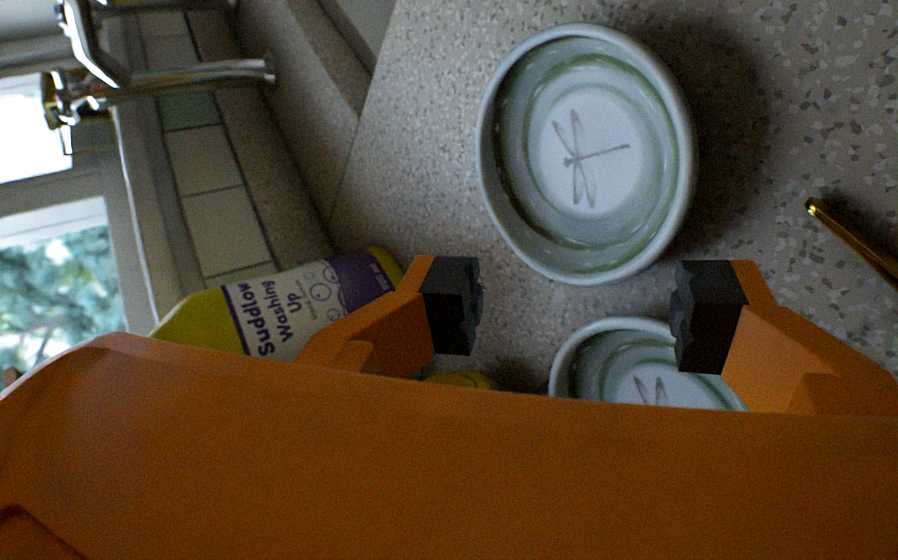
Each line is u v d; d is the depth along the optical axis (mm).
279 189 462
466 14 202
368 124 318
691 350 74
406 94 266
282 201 454
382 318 85
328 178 412
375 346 86
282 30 426
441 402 54
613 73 136
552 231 178
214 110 513
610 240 155
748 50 105
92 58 360
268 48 478
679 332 79
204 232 420
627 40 117
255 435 56
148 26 574
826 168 95
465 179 238
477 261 101
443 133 244
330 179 408
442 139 246
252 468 51
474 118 219
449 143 242
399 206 308
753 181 114
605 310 176
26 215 555
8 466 58
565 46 142
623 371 164
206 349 77
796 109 98
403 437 51
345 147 362
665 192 130
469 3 198
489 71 200
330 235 445
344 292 300
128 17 588
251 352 262
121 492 51
